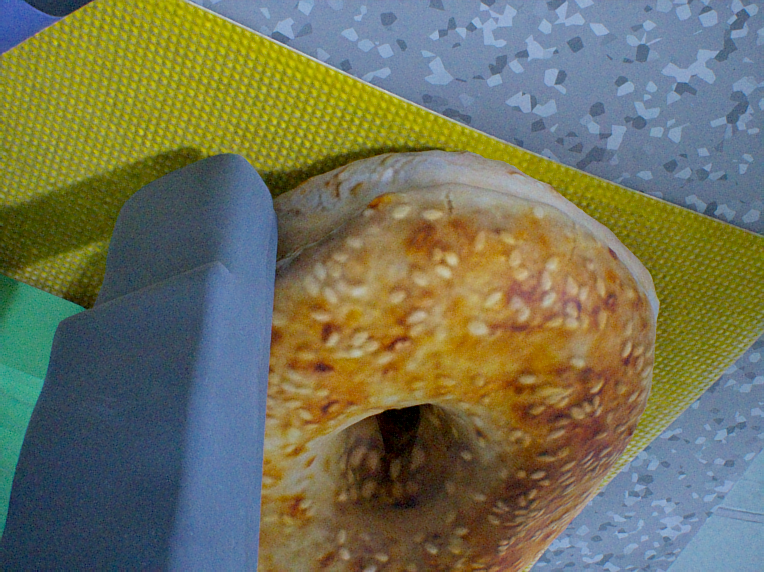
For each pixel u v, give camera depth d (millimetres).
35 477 109
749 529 928
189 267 136
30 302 178
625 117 160
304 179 169
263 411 124
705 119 159
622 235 173
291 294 146
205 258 136
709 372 192
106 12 150
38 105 162
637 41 151
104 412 112
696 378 194
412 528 179
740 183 166
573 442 161
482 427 161
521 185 153
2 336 170
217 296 123
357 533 179
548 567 237
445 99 160
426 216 145
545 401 154
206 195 149
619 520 225
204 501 100
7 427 178
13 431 178
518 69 156
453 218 145
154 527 95
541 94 158
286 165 167
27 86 159
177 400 109
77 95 160
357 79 157
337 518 177
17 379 168
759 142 161
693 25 149
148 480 102
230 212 143
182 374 112
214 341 117
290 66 155
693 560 882
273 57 155
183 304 123
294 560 176
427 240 144
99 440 109
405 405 158
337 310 145
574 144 164
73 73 157
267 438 158
